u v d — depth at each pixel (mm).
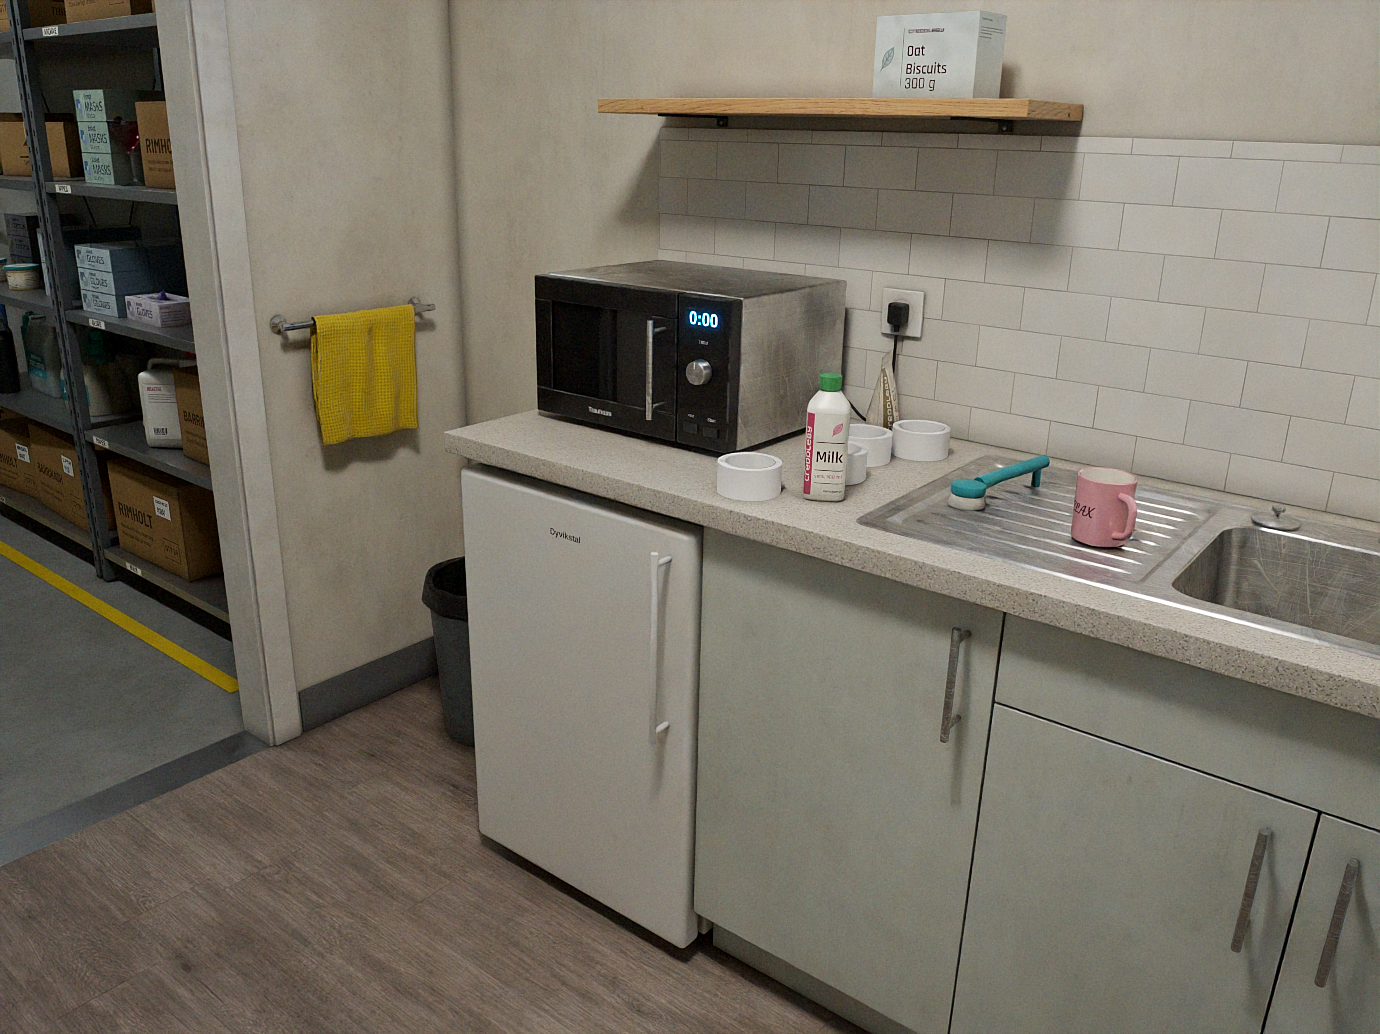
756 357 1866
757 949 1973
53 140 3430
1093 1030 1494
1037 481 1770
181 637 3231
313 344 2484
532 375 2733
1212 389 1737
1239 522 1615
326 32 2372
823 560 1587
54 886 2159
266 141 2322
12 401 3782
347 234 2528
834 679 1628
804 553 1568
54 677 2979
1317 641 1230
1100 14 1710
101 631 3257
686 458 1883
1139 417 1820
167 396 3199
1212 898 1340
